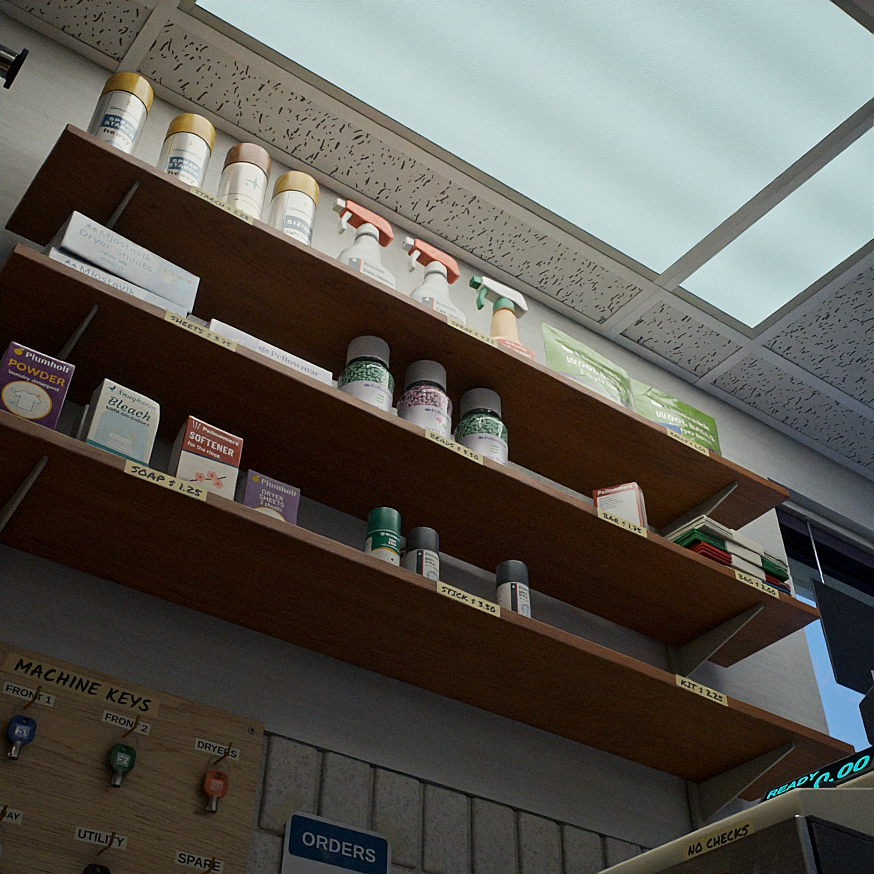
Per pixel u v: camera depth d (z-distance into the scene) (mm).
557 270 2153
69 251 1329
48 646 1207
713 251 2111
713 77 1851
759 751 1566
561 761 1537
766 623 1743
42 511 1183
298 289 1565
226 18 1783
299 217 1650
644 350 2300
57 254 1319
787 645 2012
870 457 2543
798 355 2311
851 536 2441
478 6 1765
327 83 1862
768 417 2444
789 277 2161
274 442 1443
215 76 1857
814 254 2120
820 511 2409
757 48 1813
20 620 1206
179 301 1397
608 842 1503
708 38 1801
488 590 1650
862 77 1849
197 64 1841
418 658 1393
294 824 1249
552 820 1476
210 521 1193
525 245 2109
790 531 2377
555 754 1538
